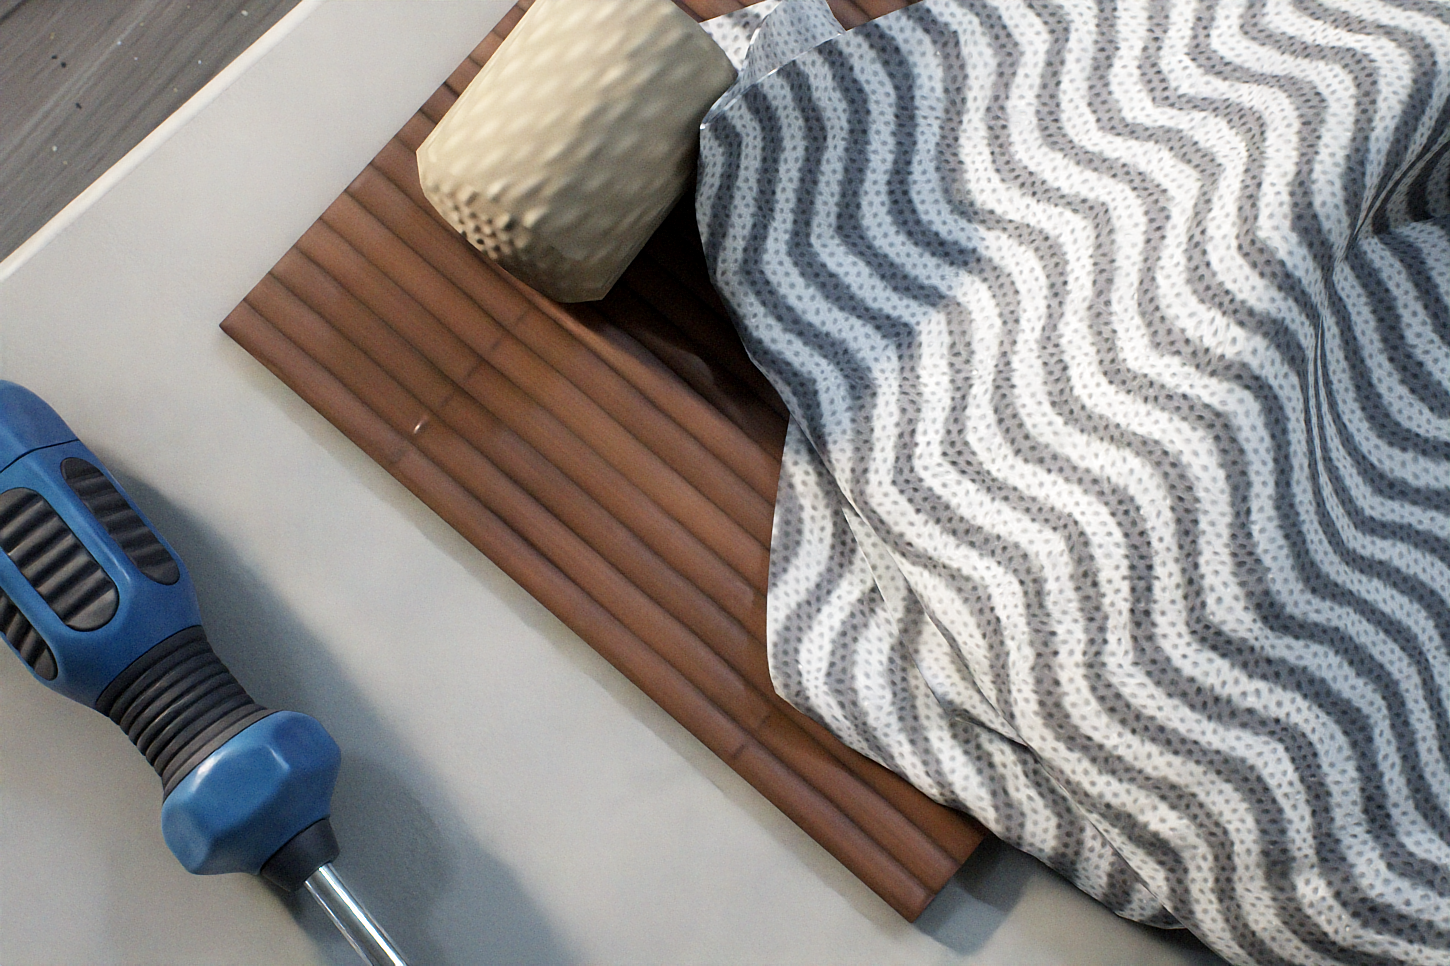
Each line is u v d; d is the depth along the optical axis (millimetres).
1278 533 474
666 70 491
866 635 508
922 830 507
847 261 515
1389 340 506
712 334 524
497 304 525
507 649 518
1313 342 486
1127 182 502
